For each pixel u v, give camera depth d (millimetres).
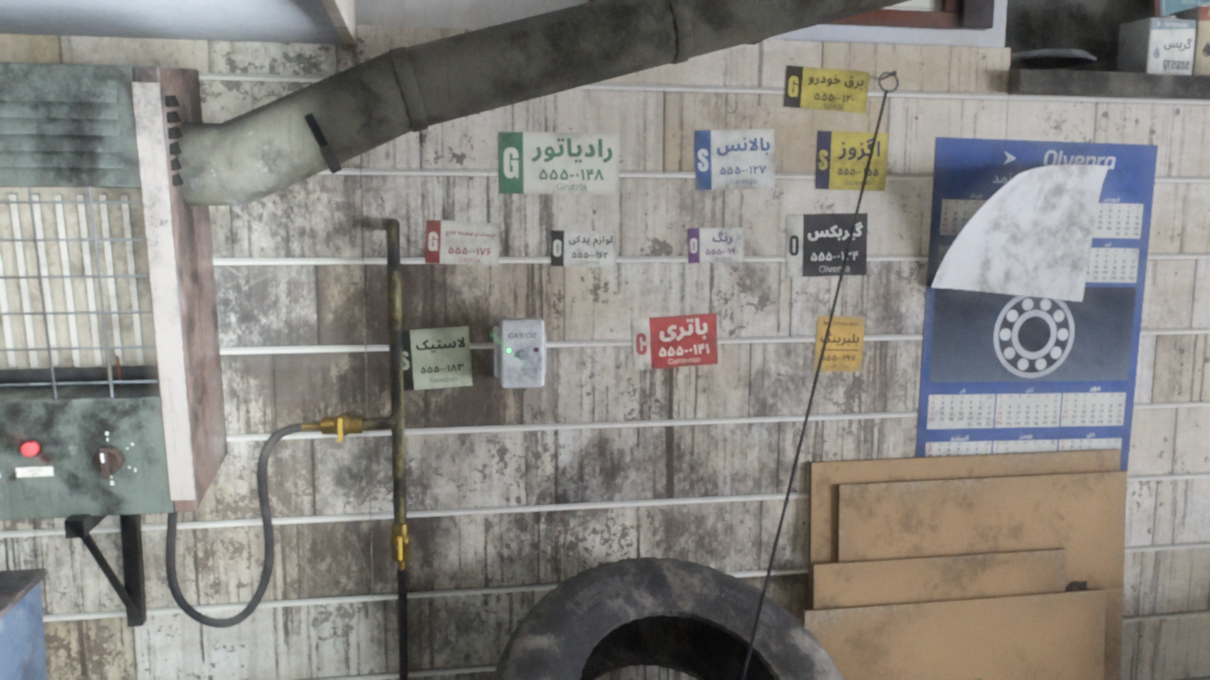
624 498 1689
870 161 1622
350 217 1548
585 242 1618
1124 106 1755
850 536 1745
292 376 1565
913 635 1761
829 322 1582
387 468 1611
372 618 1640
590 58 1410
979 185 1726
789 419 1723
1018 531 1802
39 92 1184
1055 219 1755
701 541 1725
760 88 1635
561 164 1594
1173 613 1917
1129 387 1832
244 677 1616
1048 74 1689
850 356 1726
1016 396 1793
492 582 1668
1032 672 1808
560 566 1685
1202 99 1781
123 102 1204
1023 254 1755
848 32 1669
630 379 1663
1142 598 1900
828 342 1716
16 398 1282
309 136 1327
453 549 1649
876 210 1699
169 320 1278
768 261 1678
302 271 1546
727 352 1687
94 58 1454
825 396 1729
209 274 1455
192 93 1373
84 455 1305
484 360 1615
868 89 1668
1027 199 1710
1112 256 1789
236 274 1530
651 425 1680
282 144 1316
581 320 1635
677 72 1607
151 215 1241
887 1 1521
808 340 1709
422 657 1664
